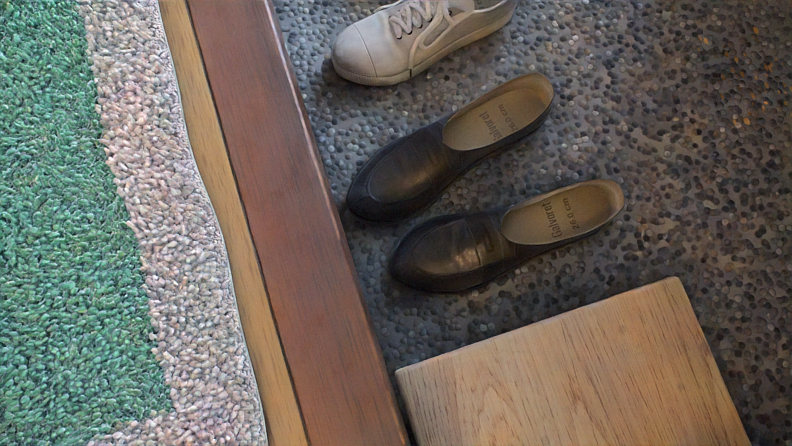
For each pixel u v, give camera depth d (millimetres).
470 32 694
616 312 565
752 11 732
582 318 564
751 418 630
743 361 643
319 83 713
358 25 682
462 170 669
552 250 645
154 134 497
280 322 476
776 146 695
